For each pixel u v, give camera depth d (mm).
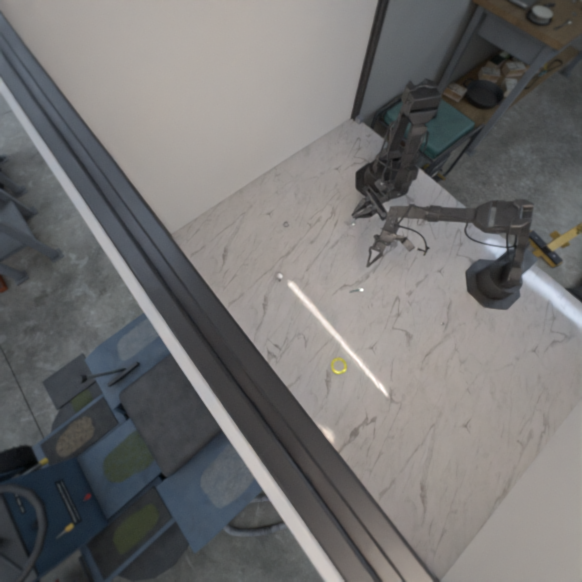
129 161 813
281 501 123
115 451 1392
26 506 1037
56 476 1224
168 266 169
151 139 807
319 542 119
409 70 1983
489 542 782
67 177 184
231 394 138
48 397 1792
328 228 1186
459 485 873
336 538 119
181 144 885
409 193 1250
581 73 2883
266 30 790
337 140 1354
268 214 1208
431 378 983
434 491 868
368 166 1289
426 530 834
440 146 1827
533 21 1694
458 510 851
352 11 933
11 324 1953
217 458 1221
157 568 1377
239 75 839
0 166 2428
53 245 2166
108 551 1281
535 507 768
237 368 149
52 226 2224
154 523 1317
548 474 820
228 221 1195
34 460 1558
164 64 686
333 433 922
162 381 1230
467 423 934
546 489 788
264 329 1039
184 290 164
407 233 1180
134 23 591
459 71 2560
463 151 2151
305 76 1010
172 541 1413
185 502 1171
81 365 1675
